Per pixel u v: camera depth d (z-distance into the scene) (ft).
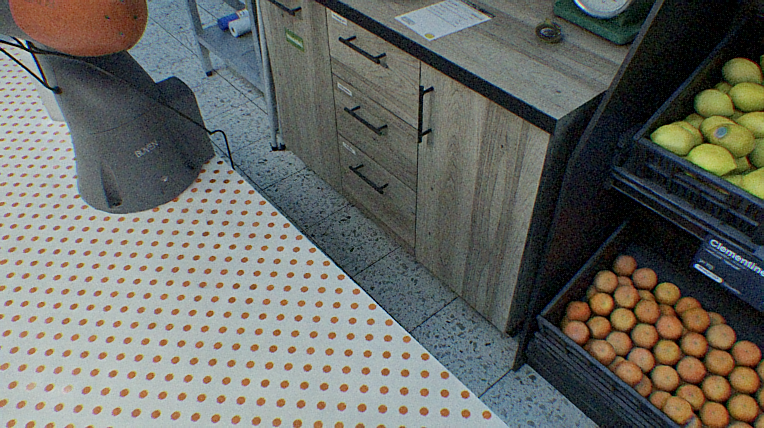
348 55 5.420
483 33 4.506
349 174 6.617
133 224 3.423
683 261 4.914
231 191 3.611
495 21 4.645
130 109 3.203
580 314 4.843
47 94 4.017
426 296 6.358
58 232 3.389
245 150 8.276
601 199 4.515
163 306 2.989
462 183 4.952
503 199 4.613
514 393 5.512
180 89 3.555
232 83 9.564
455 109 4.552
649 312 4.678
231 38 9.041
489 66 4.153
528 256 4.854
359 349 2.781
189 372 2.711
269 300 3.002
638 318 4.721
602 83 3.965
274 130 7.950
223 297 3.022
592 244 5.010
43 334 2.879
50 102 4.067
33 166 3.836
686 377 4.376
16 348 2.822
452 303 6.282
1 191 3.663
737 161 3.553
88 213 3.499
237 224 3.403
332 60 5.697
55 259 3.237
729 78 3.894
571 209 4.197
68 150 3.951
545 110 3.750
